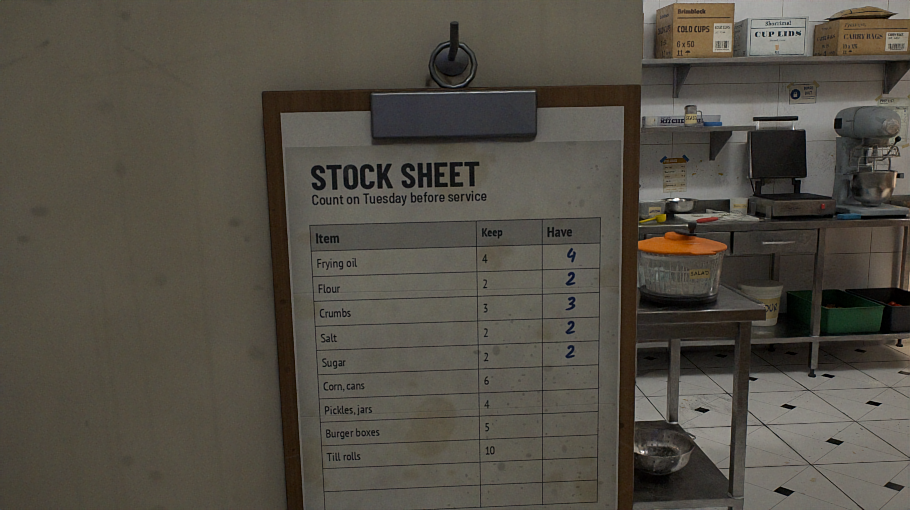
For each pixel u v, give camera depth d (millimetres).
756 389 4273
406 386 501
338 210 479
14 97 476
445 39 484
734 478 2542
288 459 506
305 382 496
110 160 485
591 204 487
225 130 486
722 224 4237
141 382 511
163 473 522
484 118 469
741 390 2490
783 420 3828
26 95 476
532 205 485
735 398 2506
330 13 477
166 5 471
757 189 4676
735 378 2501
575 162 482
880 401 4056
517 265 491
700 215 4472
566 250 491
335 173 475
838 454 3430
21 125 479
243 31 476
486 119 469
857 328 4468
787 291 4887
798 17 4403
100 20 471
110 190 489
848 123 4494
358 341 494
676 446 2841
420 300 491
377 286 488
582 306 498
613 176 484
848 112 4513
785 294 4978
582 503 521
